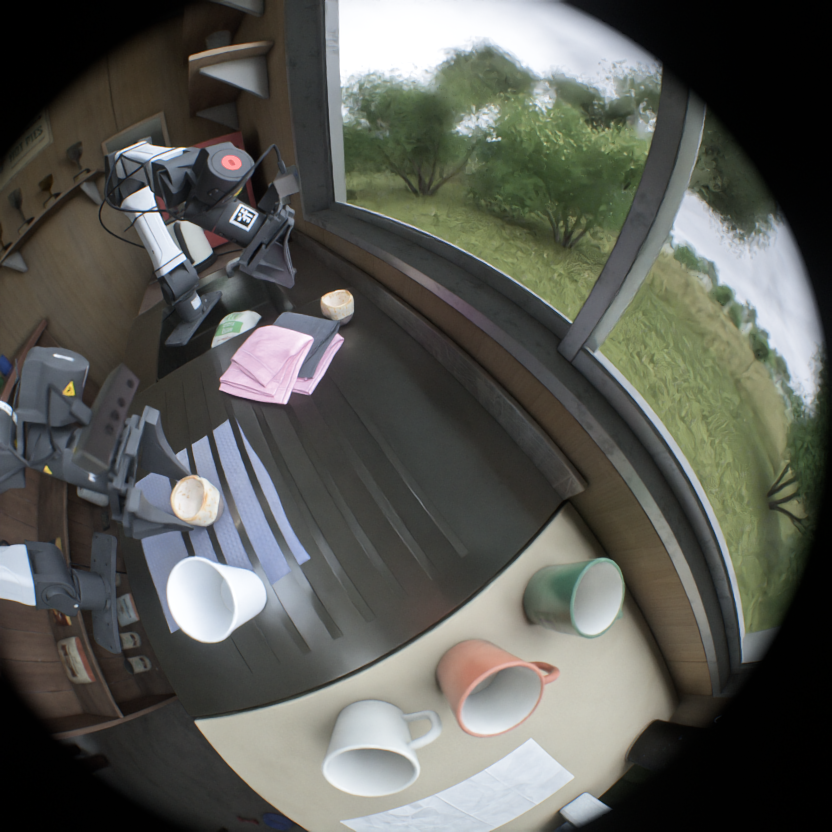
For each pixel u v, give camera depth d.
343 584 0.242
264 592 0.226
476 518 0.280
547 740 0.093
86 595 0.136
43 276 0.401
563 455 0.266
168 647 0.170
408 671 0.187
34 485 0.490
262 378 0.366
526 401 0.297
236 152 0.151
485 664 0.135
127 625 0.616
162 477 0.298
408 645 0.208
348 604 0.231
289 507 0.288
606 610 0.143
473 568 0.249
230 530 0.268
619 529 0.213
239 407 0.363
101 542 0.218
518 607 0.218
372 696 0.170
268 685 0.169
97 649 0.367
